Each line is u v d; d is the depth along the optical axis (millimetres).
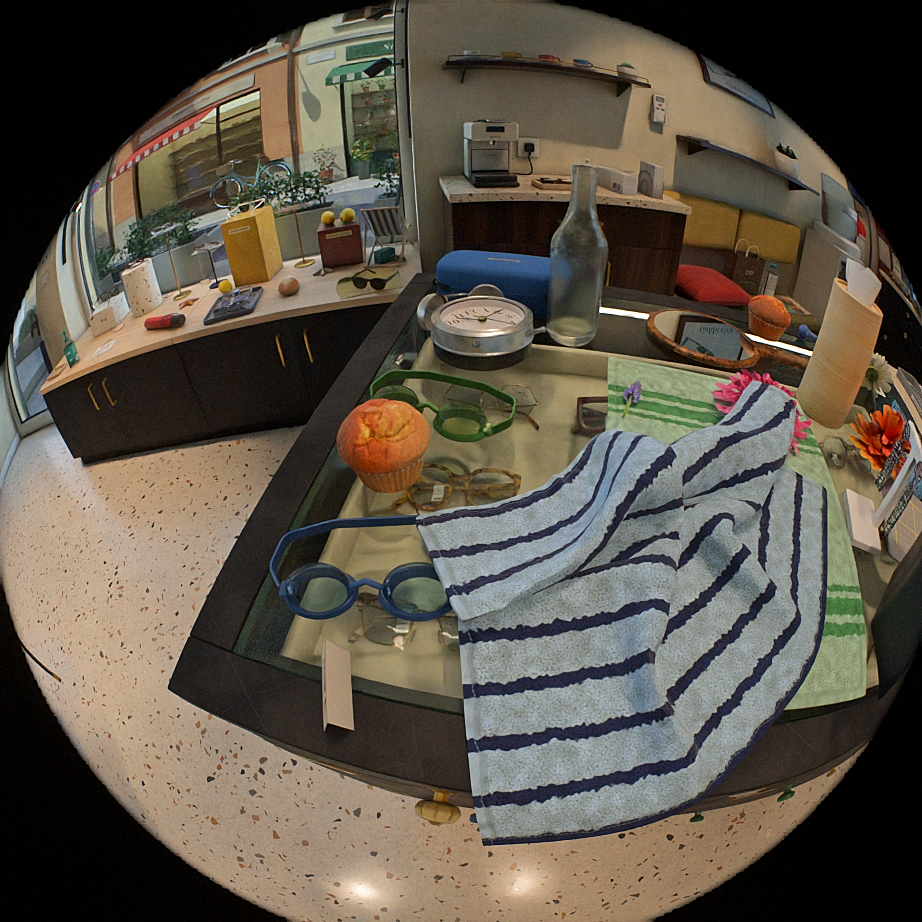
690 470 288
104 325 1505
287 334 1439
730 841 648
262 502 337
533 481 509
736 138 1282
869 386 445
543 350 640
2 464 1603
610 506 263
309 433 394
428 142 1338
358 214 4537
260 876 621
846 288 315
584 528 287
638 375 443
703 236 1621
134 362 1360
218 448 1716
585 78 1147
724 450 301
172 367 1423
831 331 337
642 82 1028
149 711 929
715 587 264
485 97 1215
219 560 1326
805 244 1634
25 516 1431
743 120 1182
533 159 1428
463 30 949
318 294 1434
